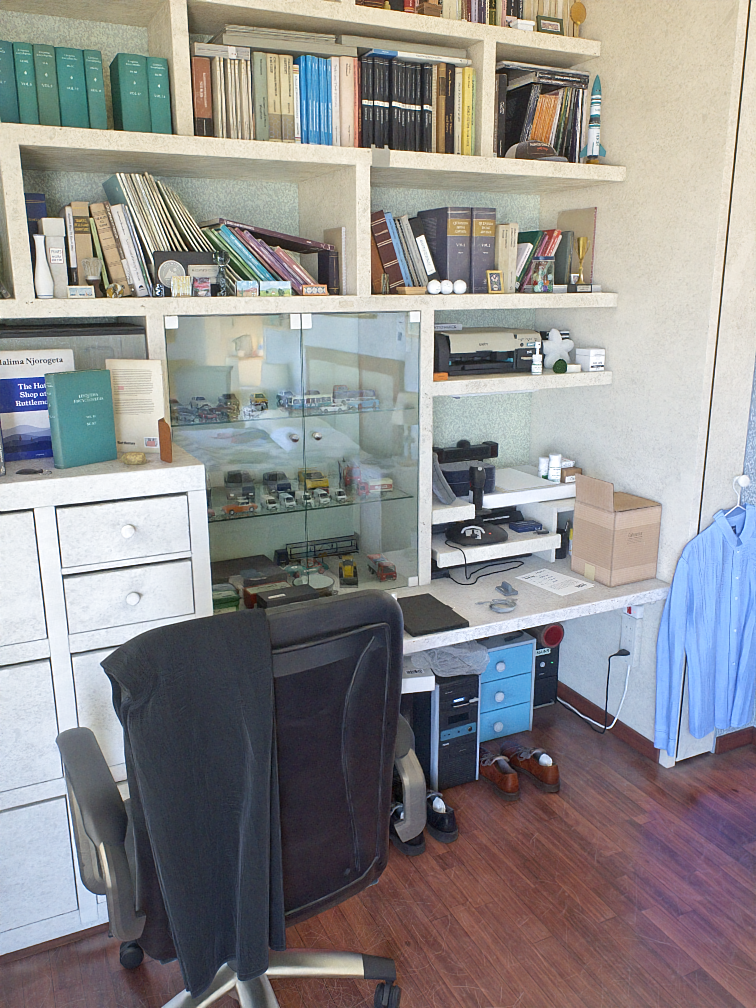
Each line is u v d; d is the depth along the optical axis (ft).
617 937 6.931
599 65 9.037
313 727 4.708
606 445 9.635
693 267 8.198
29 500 5.908
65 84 6.937
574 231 9.655
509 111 9.276
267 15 7.588
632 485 9.324
